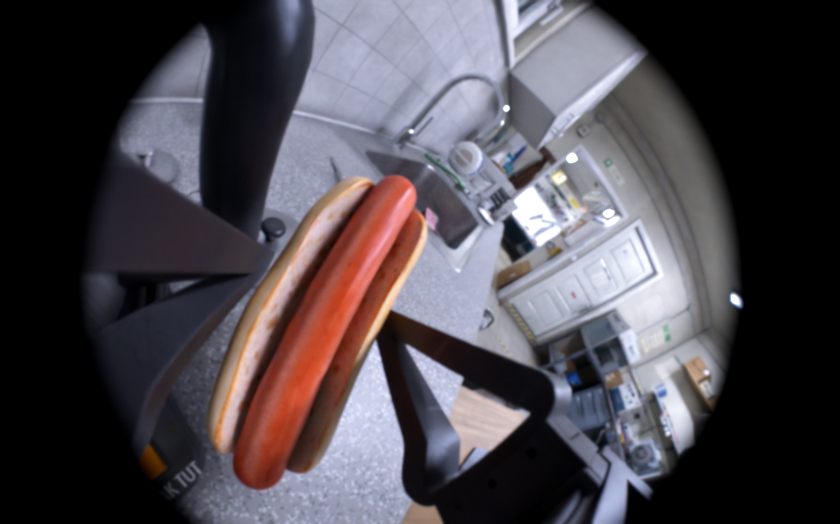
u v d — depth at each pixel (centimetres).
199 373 9.4
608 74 47.1
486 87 69.7
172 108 14.4
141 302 7.0
